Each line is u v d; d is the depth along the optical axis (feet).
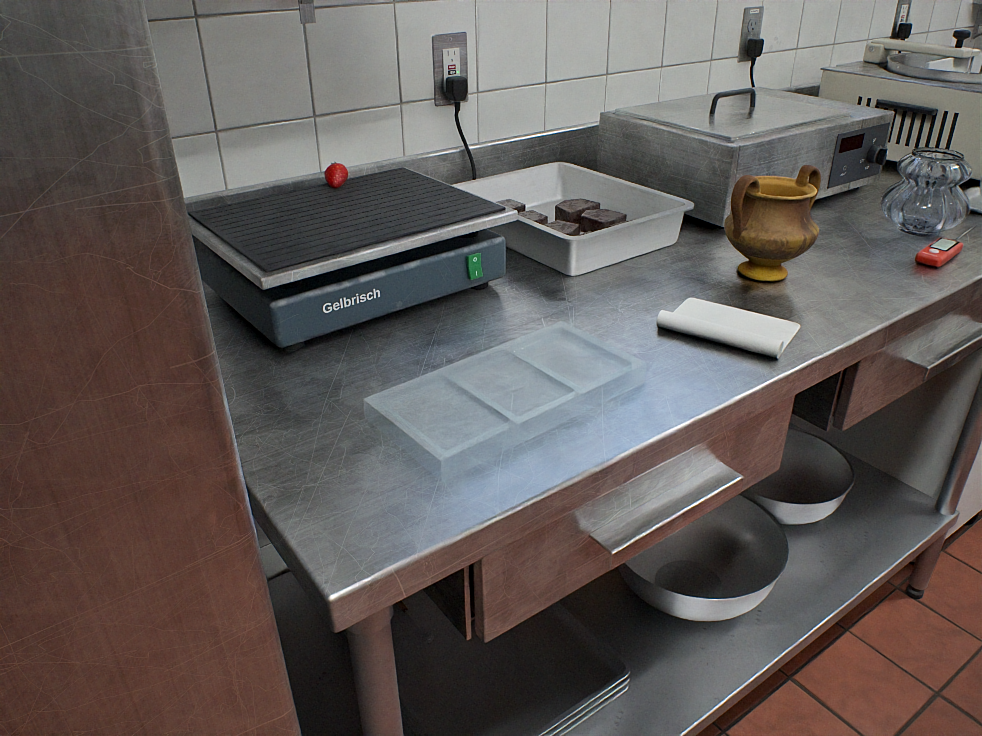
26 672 1.132
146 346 1.046
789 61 5.980
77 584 1.125
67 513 1.073
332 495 2.241
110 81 0.893
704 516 5.038
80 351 0.996
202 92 3.546
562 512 2.326
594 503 2.479
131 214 0.967
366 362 2.925
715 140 3.945
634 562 4.821
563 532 2.441
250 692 1.422
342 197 3.478
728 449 2.864
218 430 1.167
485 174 4.598
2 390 0.958
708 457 2.799
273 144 3.844
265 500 2.223
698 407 2.631
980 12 7.424
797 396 3.539
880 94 5.113
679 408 2.627
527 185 4.457
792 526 5.230
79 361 1.001
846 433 6.052
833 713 4.894
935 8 6.922
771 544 4.666
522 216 4.057
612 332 3.121
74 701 1.202
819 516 4.978
